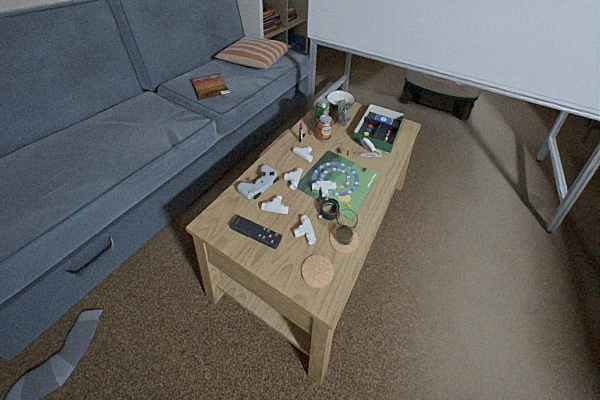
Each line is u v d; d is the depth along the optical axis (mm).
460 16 1330
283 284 861
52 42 1372
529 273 1375
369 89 2708
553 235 1553
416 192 1734
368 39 1580
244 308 1180
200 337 1093
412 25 1444
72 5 1440
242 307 1183
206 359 1042
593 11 1113
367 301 1231
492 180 1855
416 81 2363
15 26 1258
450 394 1007
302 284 865
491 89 1407
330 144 1388
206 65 1999
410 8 1416
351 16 1573
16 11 1271
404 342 1121
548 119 2484
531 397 1014
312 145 1374
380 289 1274
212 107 1614
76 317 1119
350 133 1467
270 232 975
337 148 1368
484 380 1044
